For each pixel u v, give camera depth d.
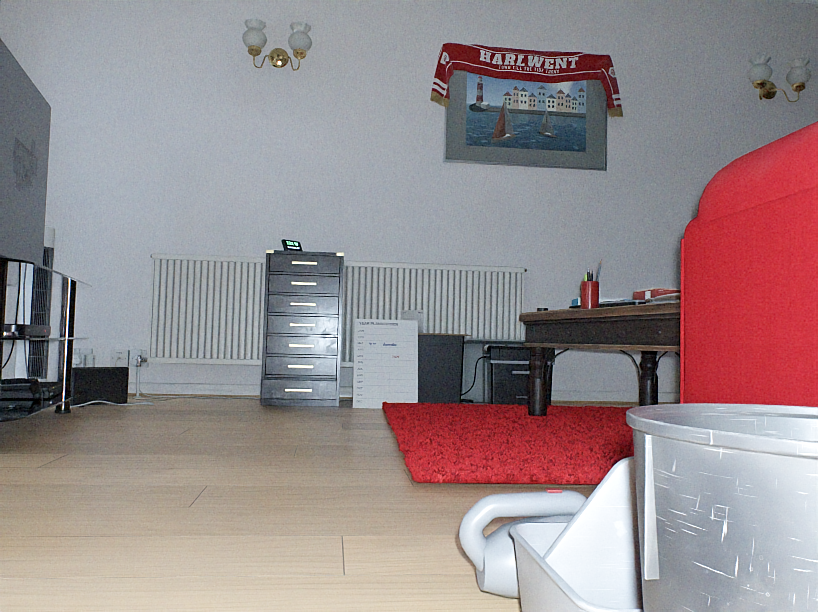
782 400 0.972
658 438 0.403
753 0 4.057
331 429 2.447
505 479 1.516
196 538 1.089
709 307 1.167
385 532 1.151
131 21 3.660
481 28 3.868
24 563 0.951
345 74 3.771
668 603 0.398
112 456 1.796
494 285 3.710
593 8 3.946
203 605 0.819
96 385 3.025
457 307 3.682
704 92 3.994
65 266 3.561
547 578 0.629
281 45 3.740
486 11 3.876
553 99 3.875
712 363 1.152
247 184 3.683
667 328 1.956
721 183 1.154
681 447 0.384
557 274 3.844
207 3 3.708
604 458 1.775
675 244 3.928
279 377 3.538
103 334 3.565
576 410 3.079
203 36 3.697
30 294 3.011
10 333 1.955
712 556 0.366
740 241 1.084
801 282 0.940
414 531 1.161
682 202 3.946
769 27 4.059
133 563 0.962
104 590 0.858
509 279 3.726
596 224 3.883
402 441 2.000
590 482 1.530
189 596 0.846
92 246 3.581
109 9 3.650
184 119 3.664
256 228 3.677
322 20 3.772
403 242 3.759
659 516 0.405
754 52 4.041
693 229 1.228
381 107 3.783
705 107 3.990
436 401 3.355
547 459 1.724
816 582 0.330
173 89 3.666
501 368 3.384
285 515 1.244
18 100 2.452
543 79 3.869
